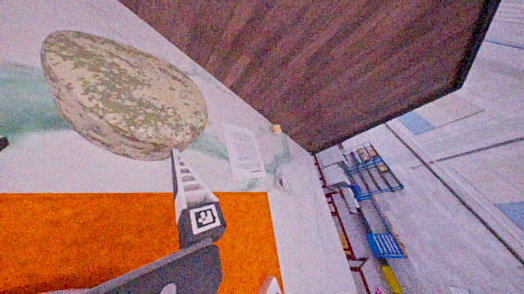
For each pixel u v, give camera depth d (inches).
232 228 10.35
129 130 5.61
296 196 20.86
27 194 4.96
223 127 15.40
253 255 10.61
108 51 6.34
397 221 181.84
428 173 179.07
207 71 18.27
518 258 118.46
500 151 147.20
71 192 5.77
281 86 20.76
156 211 7.46
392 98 23.95
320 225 22.42
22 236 4.56
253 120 21.99
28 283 4.30
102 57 5.93
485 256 130.26
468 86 184.82
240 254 9.87
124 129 5.52
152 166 8.44
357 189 75.82
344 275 20.56
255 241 11.35
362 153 234.32
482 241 134.29
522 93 151.91
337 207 51.79
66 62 4.91
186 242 2.58
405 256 147.81
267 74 19.09
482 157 153.92
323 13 14.07
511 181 135.33
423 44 17.03
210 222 3.11
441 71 20.21
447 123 184.77
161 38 14.60
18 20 7.01
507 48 160.03
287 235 15.00
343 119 27.79
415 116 212.84
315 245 18.37
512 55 159.56
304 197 22.84
